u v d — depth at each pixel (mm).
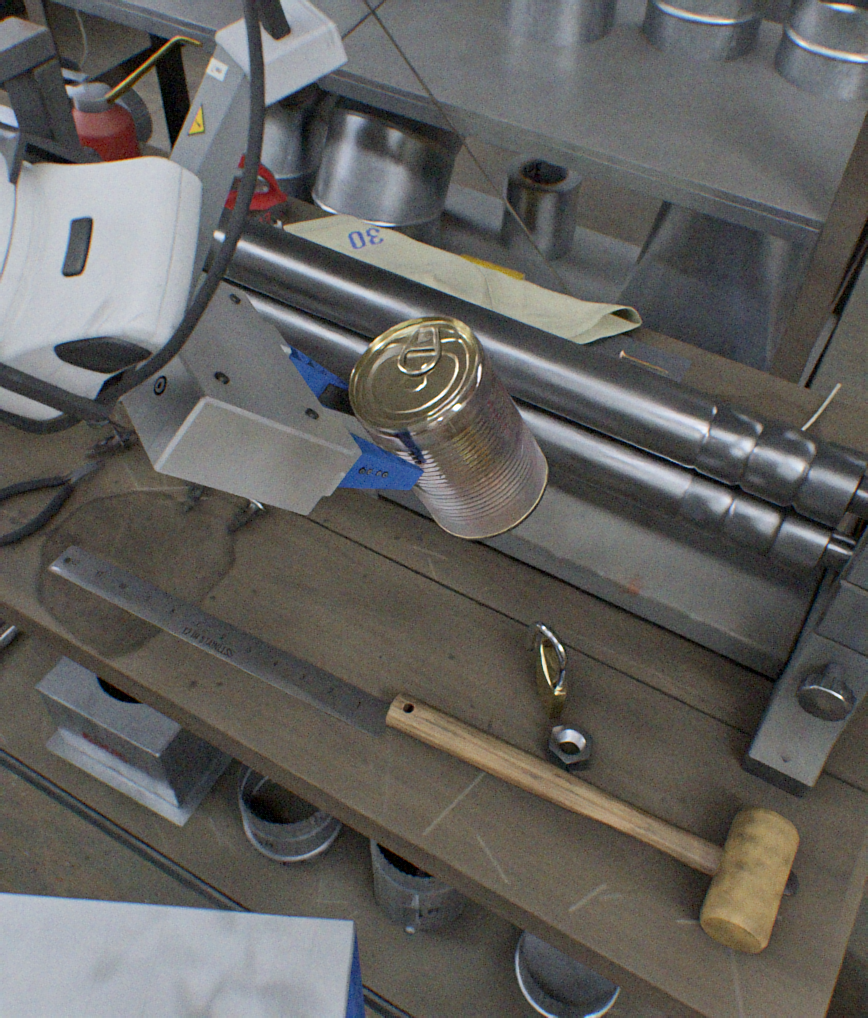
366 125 1443
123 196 325
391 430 482
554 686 733
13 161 332
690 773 730
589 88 1200
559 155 1136
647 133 1134
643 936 653
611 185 2763
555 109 1164
